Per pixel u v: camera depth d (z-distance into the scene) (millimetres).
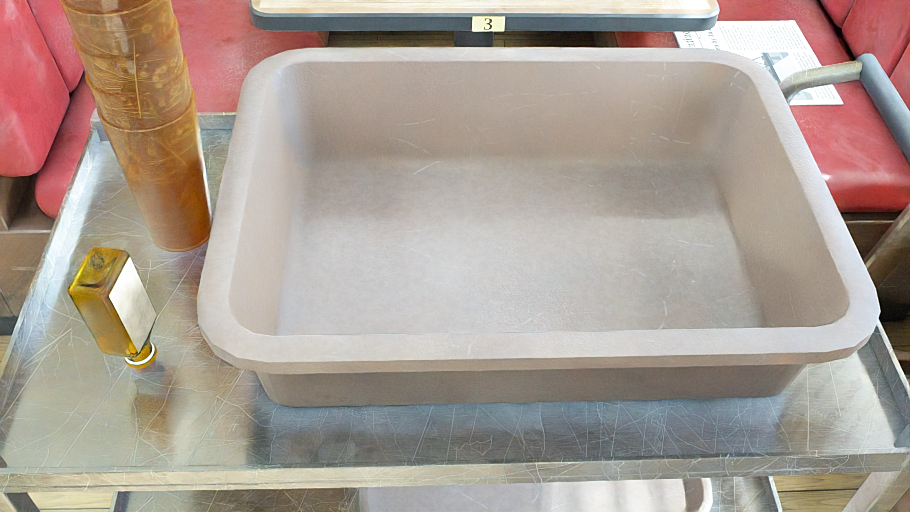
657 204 937
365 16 1330
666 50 918
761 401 773
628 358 648
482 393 735
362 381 709
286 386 712
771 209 829
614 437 744
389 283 851
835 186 1572
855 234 1651
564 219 918
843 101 1706
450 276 860
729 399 773
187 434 735
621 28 1363
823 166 1576
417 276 858
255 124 817
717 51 920
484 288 850
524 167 971
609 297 847
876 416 764
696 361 655
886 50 1660
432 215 917
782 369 721
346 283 850
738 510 1057
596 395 746
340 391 722
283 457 723
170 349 794
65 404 751
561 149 970
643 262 879
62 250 873
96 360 783
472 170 967
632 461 705
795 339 660
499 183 953
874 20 1704
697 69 913
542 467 705
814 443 744
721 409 766
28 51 1450
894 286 1772
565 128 953
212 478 697
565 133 957
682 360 653
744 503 1064
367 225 904
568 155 974
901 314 1892
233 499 1050
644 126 955
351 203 926
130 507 1038
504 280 858
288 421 746
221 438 733
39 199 1517
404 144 957
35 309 811
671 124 955
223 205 742
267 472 693
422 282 853
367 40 2598
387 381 711
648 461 705
